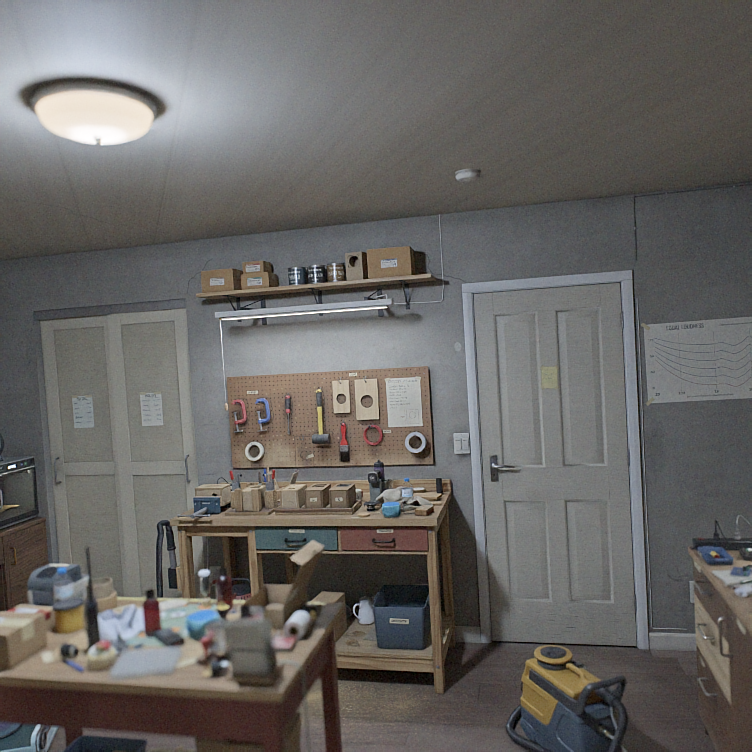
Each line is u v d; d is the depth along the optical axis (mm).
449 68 1827
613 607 3701
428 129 2323
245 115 2086
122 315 4302
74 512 4505
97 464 4439
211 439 4186
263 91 1907
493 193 3361
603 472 3677
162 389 4273
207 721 1787
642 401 3611
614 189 3435
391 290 3885
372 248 3897
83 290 4334
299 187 3011
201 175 2723
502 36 1656
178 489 4283
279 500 3817
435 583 3297
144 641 2048
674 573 3620
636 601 3671
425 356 3861
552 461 3735
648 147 2708
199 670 1836
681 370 3559
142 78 1773
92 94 1778
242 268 4083
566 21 1598
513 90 2013
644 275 3577
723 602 2397
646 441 3617
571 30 1646
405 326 3878
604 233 3611
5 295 4466
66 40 1545
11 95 1831
